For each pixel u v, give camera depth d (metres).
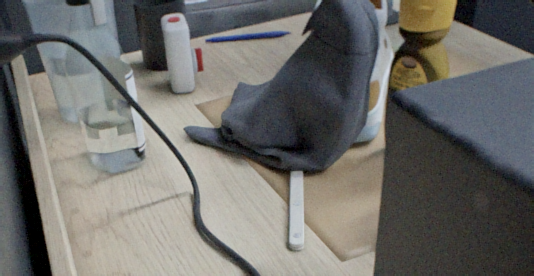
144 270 0.580
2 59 0.513
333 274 0.543
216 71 0.936
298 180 0.653
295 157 0.687
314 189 0.652
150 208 0.662
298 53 0.659
